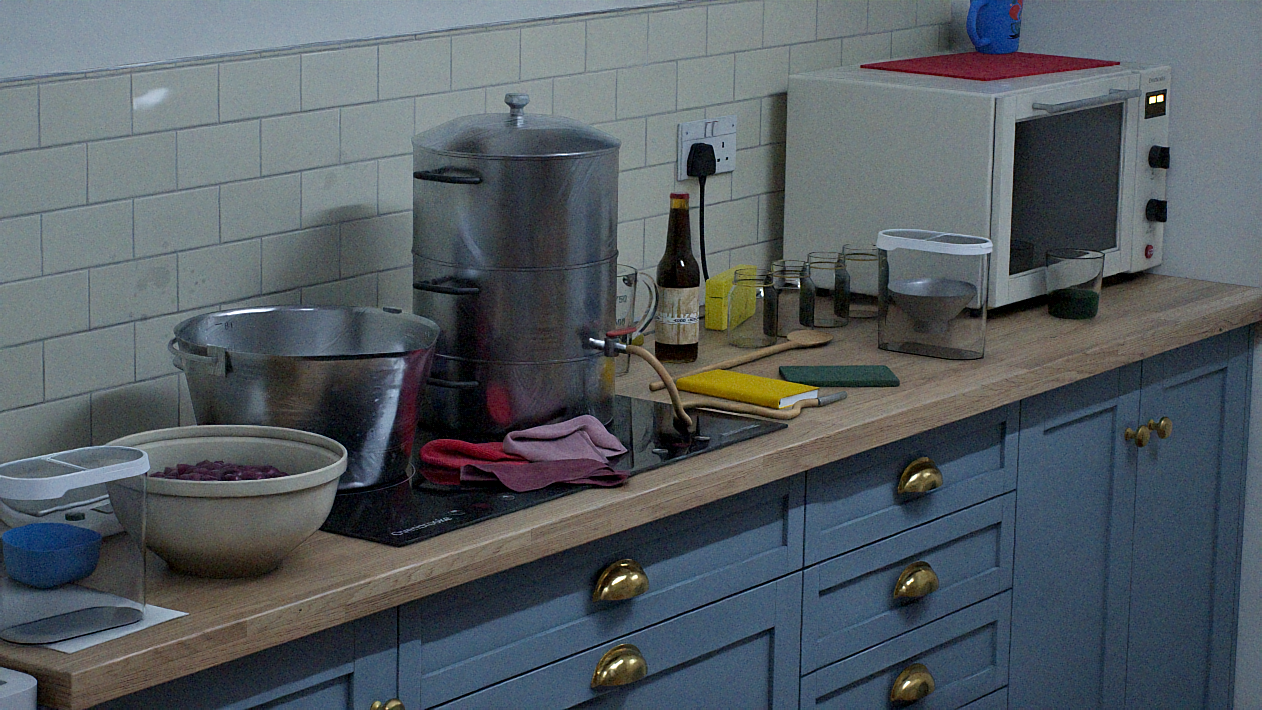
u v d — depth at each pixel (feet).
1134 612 16.128
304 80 13.427
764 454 12.923
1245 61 16.661
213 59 12.969
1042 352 15.012
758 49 16.135
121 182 12.641
